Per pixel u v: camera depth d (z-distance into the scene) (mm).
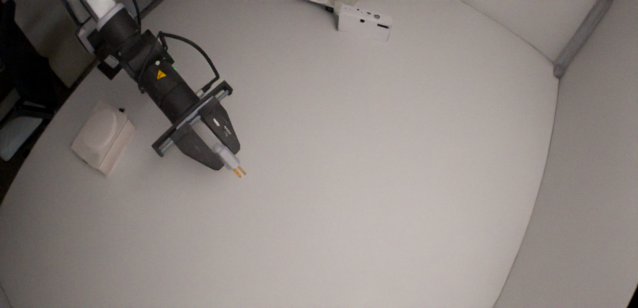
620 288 181
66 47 1625
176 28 760
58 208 552
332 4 737
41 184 574
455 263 519
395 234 546
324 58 707
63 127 641
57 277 483
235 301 496
